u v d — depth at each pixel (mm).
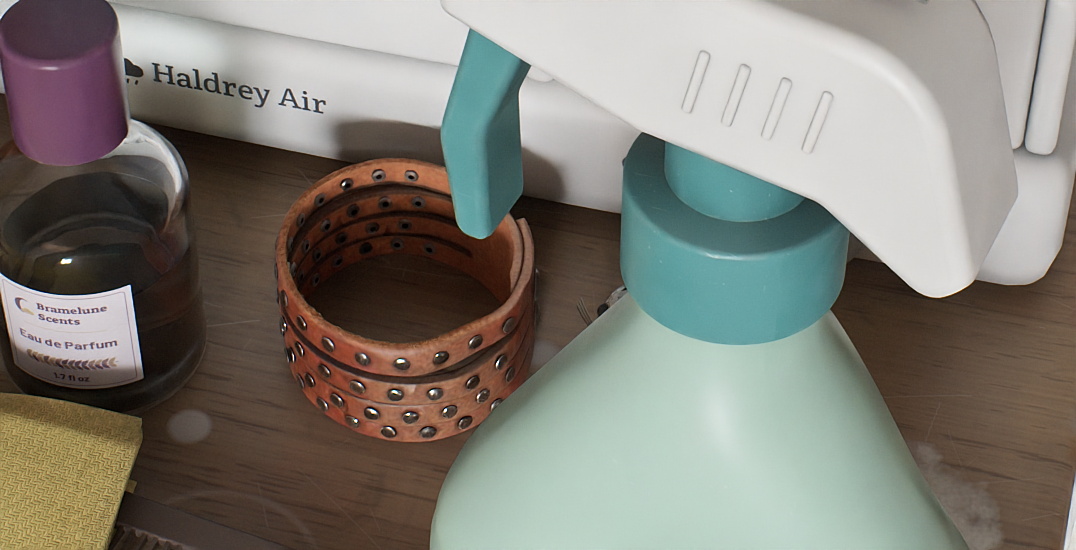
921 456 622
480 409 622
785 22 344
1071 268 674
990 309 661
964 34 352
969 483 616
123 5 668
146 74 675
